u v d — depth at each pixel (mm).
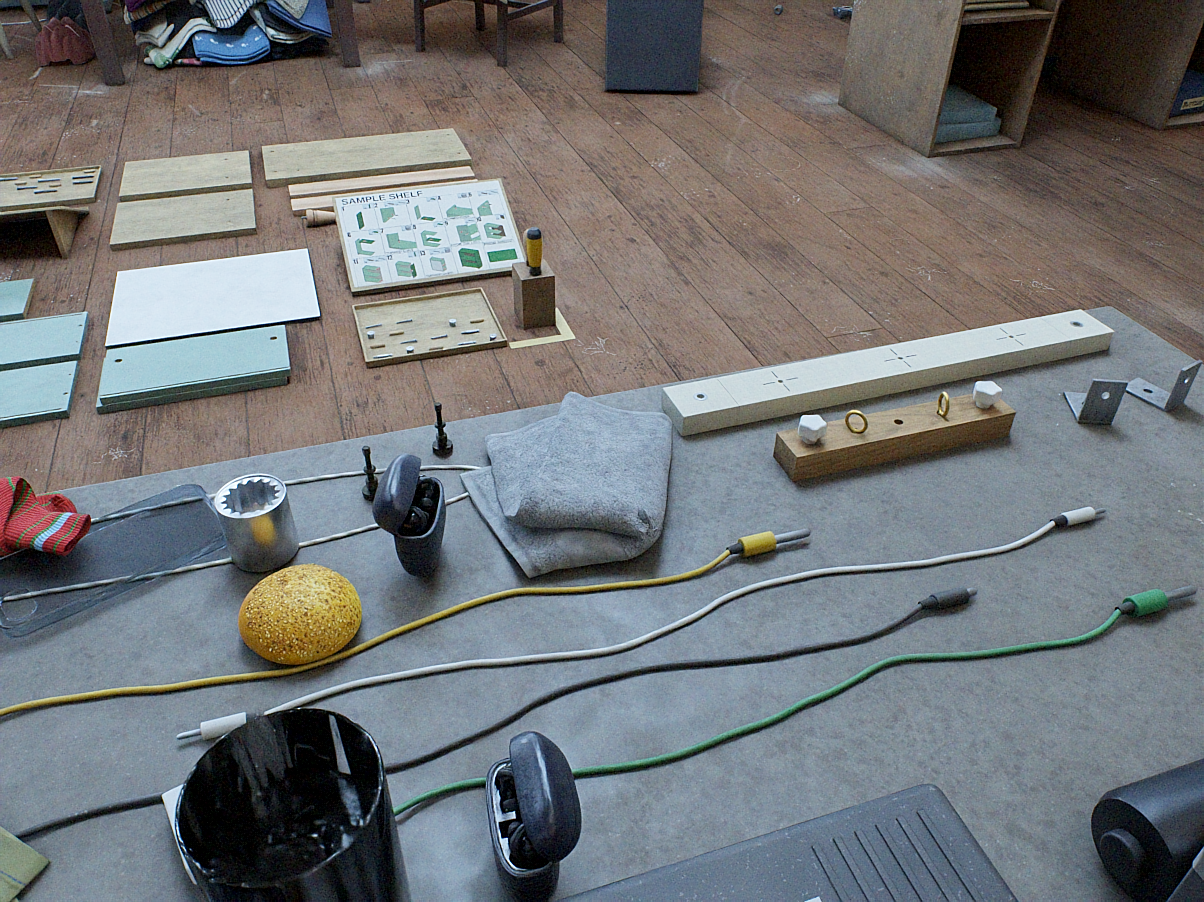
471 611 618
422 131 2954
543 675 577
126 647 590
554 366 1910
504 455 720
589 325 2045
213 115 3126
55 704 555
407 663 583
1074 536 684
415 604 622
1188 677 582
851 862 419
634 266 2276
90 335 1984
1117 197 2662
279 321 2019
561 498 641
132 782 515
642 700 563
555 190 2650
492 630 605
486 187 2349
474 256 2234
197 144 2905
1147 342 908
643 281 2214
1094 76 3339
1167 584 646
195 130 3007
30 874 467
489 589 634
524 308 1996
